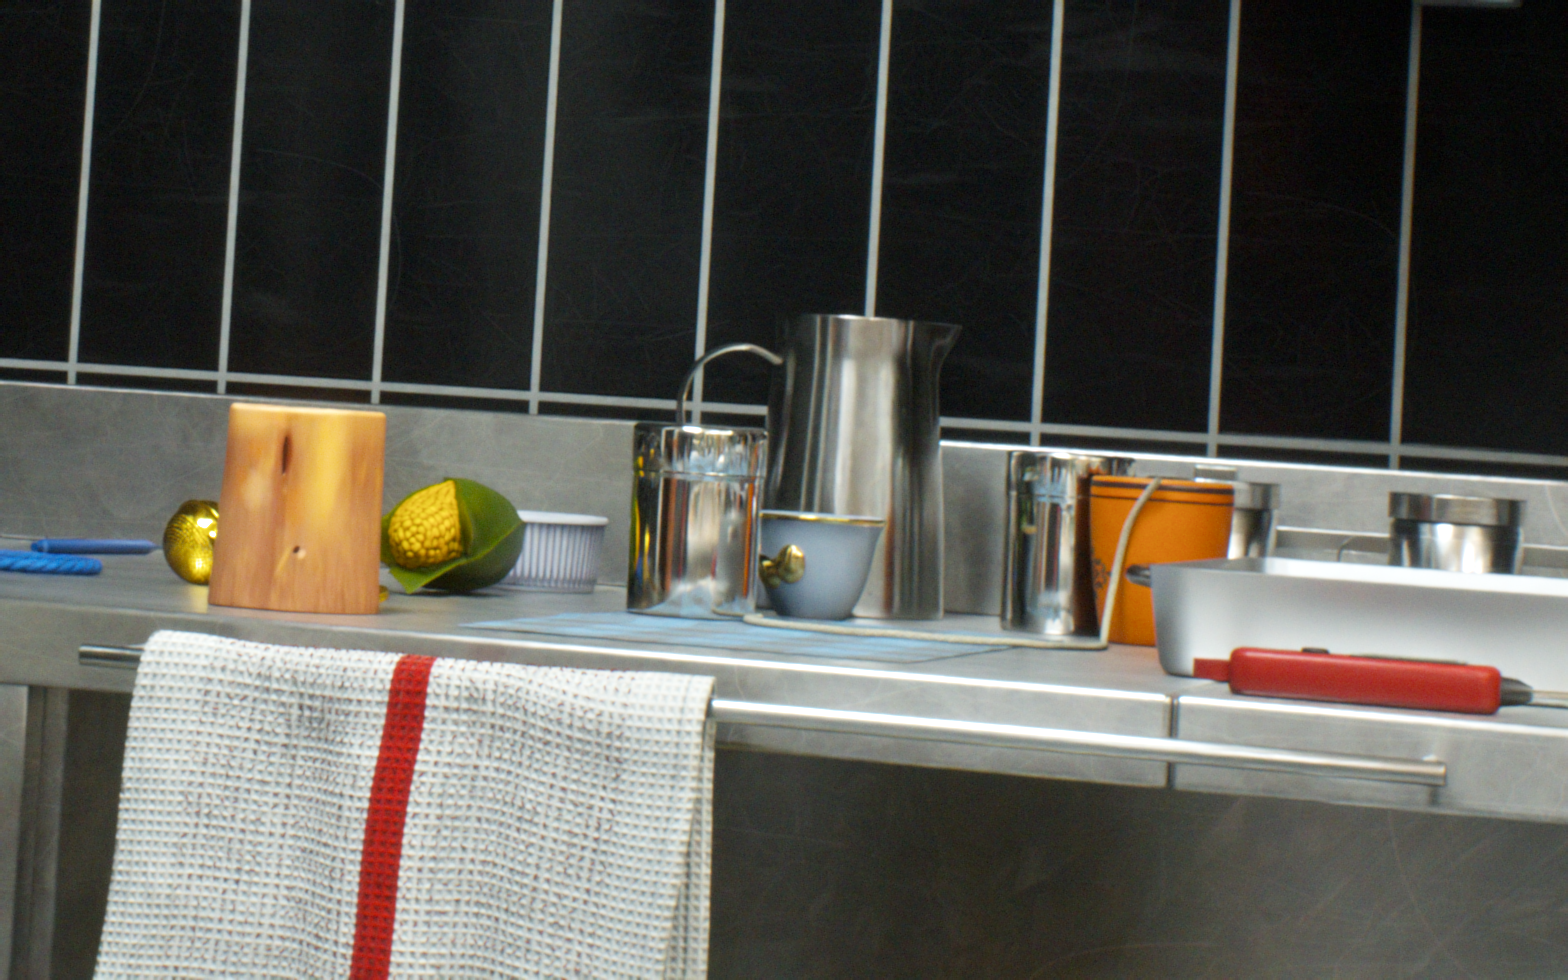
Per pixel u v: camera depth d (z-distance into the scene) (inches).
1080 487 92.72
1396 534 92.86
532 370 106.02
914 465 95.58
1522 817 70.73
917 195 102.94
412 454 105.89
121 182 110.16
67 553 102.08
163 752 76.44
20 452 109.56
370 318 107.55
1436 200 98.73
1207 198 100.54
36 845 81.14
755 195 104.33
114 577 91.34
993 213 102.27
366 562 82.19
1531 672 76.08
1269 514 94.00
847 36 103.81
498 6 106.95
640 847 73.13
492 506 94.20
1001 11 102.55
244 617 78.84
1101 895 99.41
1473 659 76.42
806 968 101.69
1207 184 100.56
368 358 107.49
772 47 104.44
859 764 101.59
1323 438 99.24
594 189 105.75
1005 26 102.49
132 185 110.05
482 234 106.68
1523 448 97.67
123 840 76.69
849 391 95.46
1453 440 98.22
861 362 95.53
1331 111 99.69
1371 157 99.30
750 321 104.15
